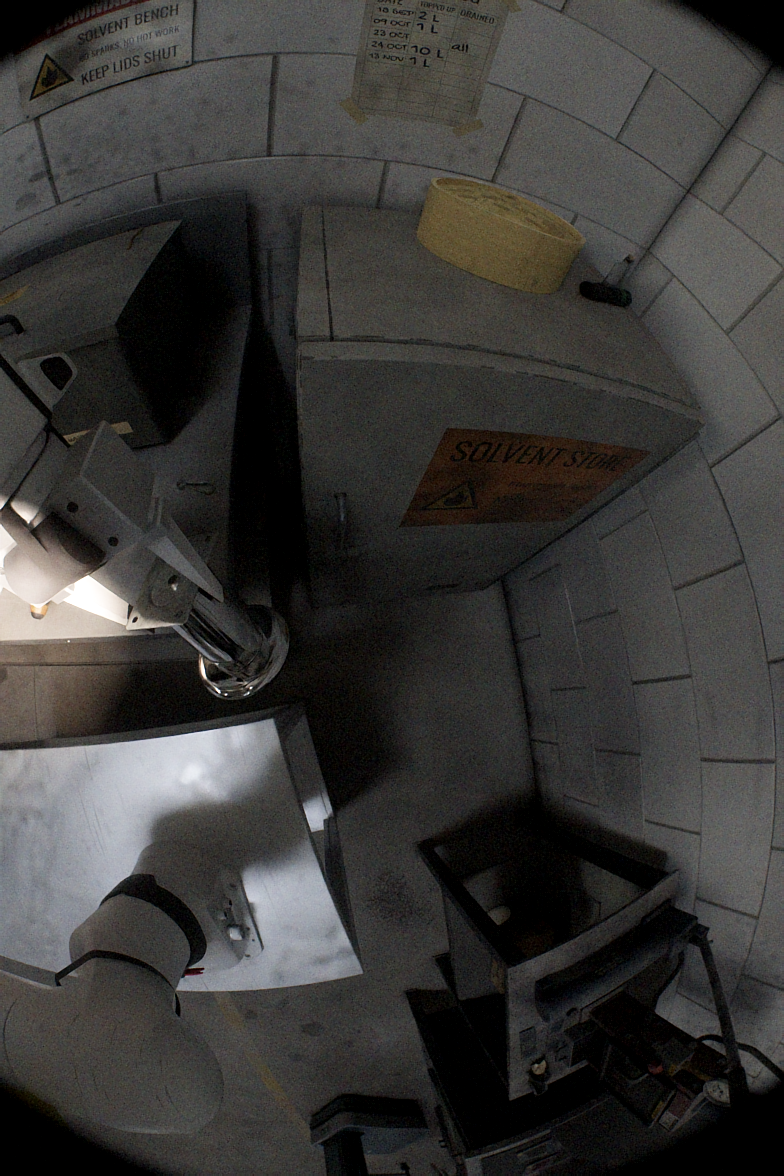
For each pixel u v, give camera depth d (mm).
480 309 368
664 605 707
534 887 865
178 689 1163
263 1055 610
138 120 171
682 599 654
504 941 504
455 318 350
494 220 314
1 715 926
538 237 321
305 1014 769
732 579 520
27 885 251
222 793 394
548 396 383
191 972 205
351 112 264
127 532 161
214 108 205
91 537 152
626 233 470
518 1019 352
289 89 206
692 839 527
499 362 342
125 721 1080
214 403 514
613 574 879
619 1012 305
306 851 389
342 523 557
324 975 319
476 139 320
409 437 443
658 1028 203
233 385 531
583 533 988
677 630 668
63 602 382
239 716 1059
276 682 1242
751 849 362
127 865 324
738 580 505
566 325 402
